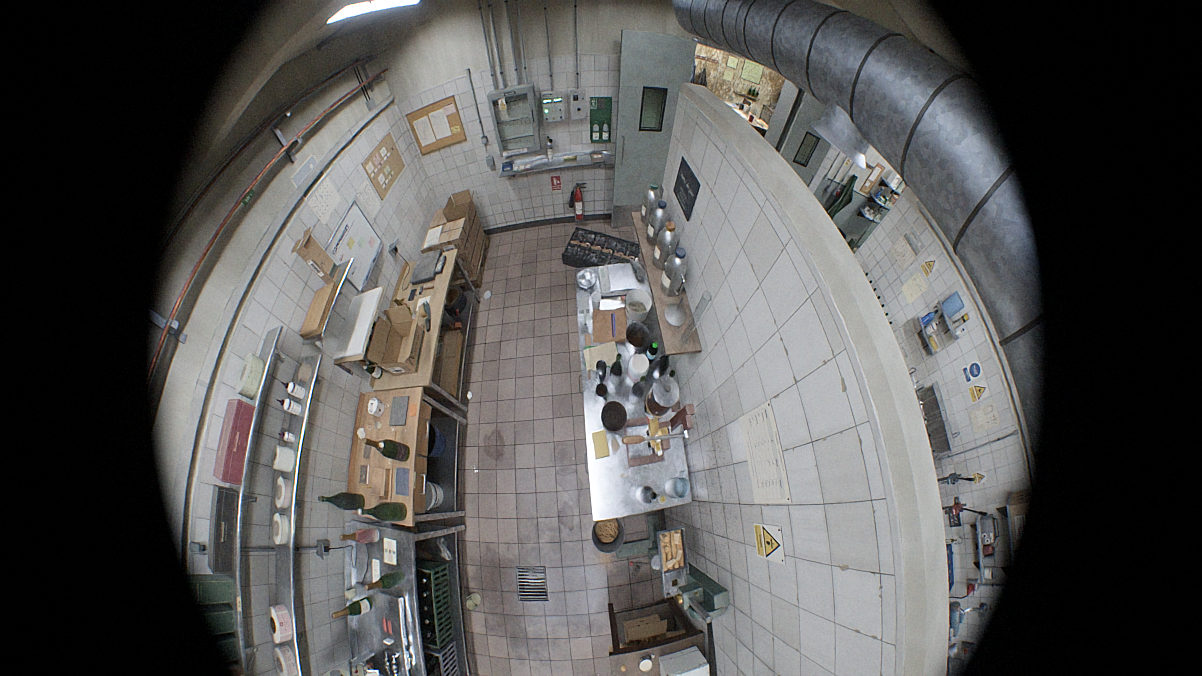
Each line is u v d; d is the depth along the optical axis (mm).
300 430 774
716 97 813
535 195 2993
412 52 1216
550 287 2972
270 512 545
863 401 342
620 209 3141
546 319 2797
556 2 1220
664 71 1721
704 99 768
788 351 590
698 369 1235
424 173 2326
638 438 816
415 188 2202
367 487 1166
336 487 1098
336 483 1106
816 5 184
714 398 1076
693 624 1216
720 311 968
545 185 2894
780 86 4401
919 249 1193
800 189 506
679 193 1174
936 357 1125
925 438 231
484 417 2360
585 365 1652
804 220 463
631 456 1424
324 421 1091
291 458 692
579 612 1698
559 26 1409
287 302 810
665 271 1185
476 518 1984
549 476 2166
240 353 486
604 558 1893
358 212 1383
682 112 964
